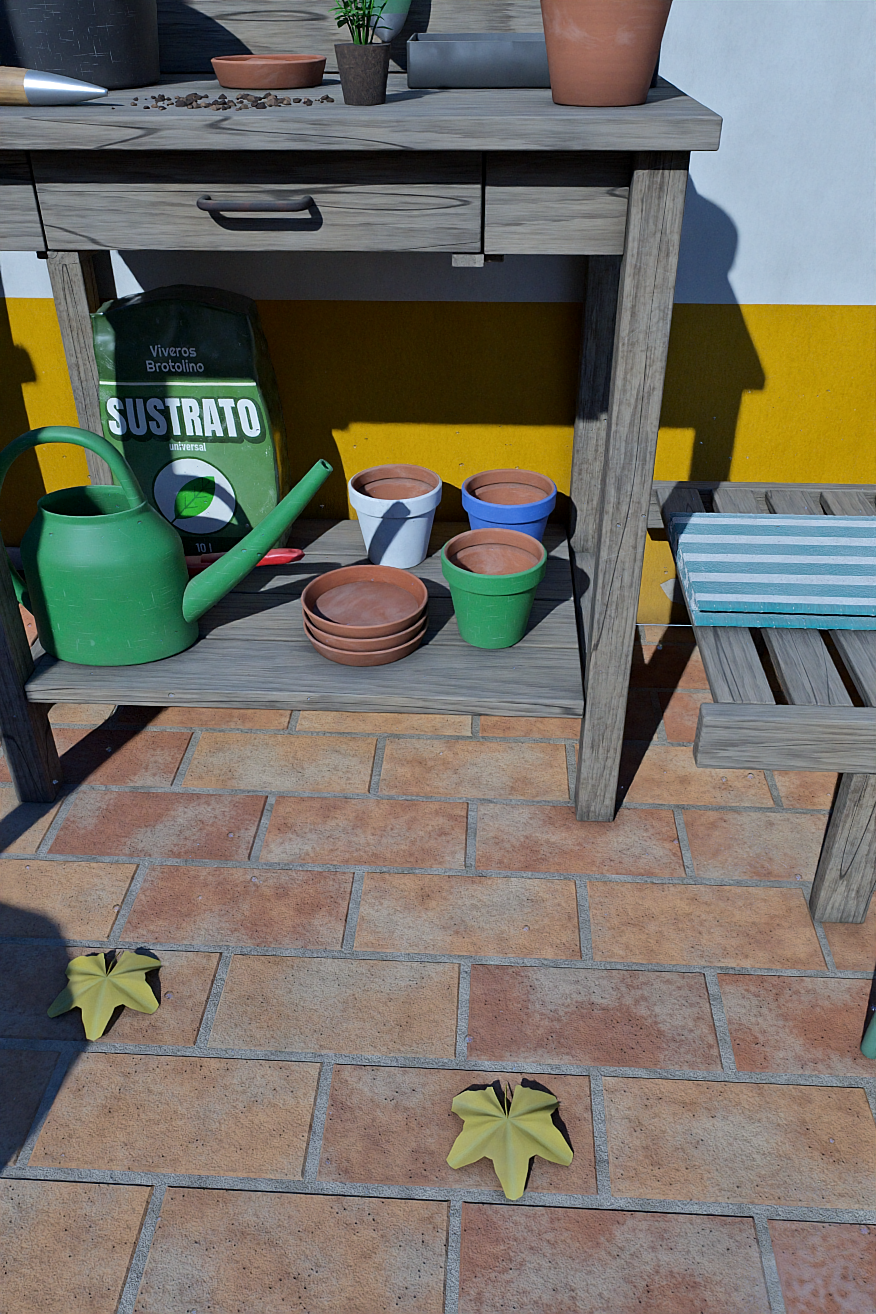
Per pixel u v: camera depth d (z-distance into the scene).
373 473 1.600
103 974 1.173
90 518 1.273
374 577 1.456
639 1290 0.902
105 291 1.564
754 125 1.394
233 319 1.410
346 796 1.451
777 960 1.203
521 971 1.192
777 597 1.241
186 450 1.494
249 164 0.997
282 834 1.384
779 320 1.531
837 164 1.414
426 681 1.334
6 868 1.334
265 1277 0.913
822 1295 0.899
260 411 1.462
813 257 1.481
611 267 1.445
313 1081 1.075
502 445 1.662
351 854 1.352
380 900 1.285
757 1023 1.131
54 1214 0.961
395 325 1.567
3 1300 0.899
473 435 1.656
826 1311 0.888
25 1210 0.964
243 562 1.328
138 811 1.425
